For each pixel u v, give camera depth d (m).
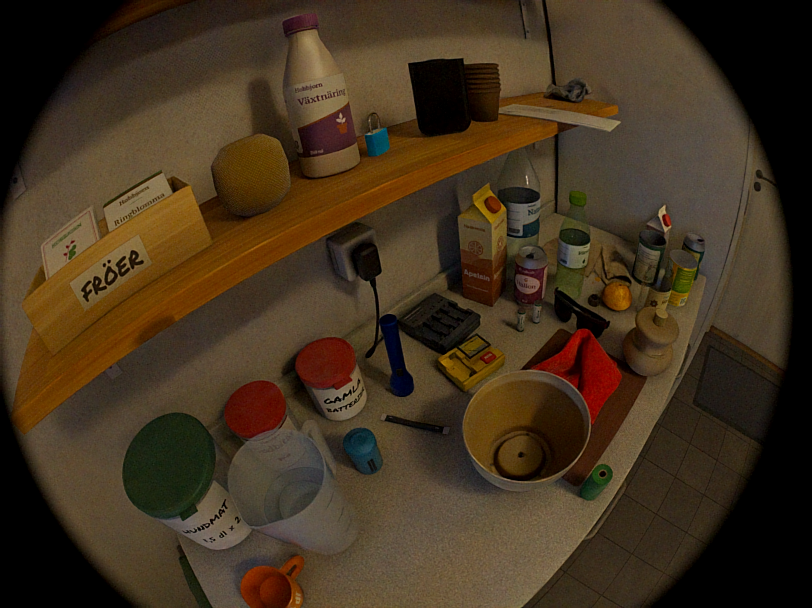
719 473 0.924
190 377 0.500
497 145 0.416
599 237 0.876
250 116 0.412
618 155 0.760
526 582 0.321
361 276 0.574
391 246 0.670
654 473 1.083
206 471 0.358
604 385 0.495
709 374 1.333
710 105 0.460
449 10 0.514
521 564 0.344
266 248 0.284
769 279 1.091
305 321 0.611
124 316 0.235
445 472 0.478
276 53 0.389
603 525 0.998
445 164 0.374
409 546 0.396
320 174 0.378
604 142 0.773
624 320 0.633
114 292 0.245
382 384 0.627
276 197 0.322
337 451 0.532
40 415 0.176
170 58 0.301
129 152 0.324
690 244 0.619
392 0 0.443
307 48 0.301
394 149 0.430
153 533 0.529
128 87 0.283
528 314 0.700
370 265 0.562
